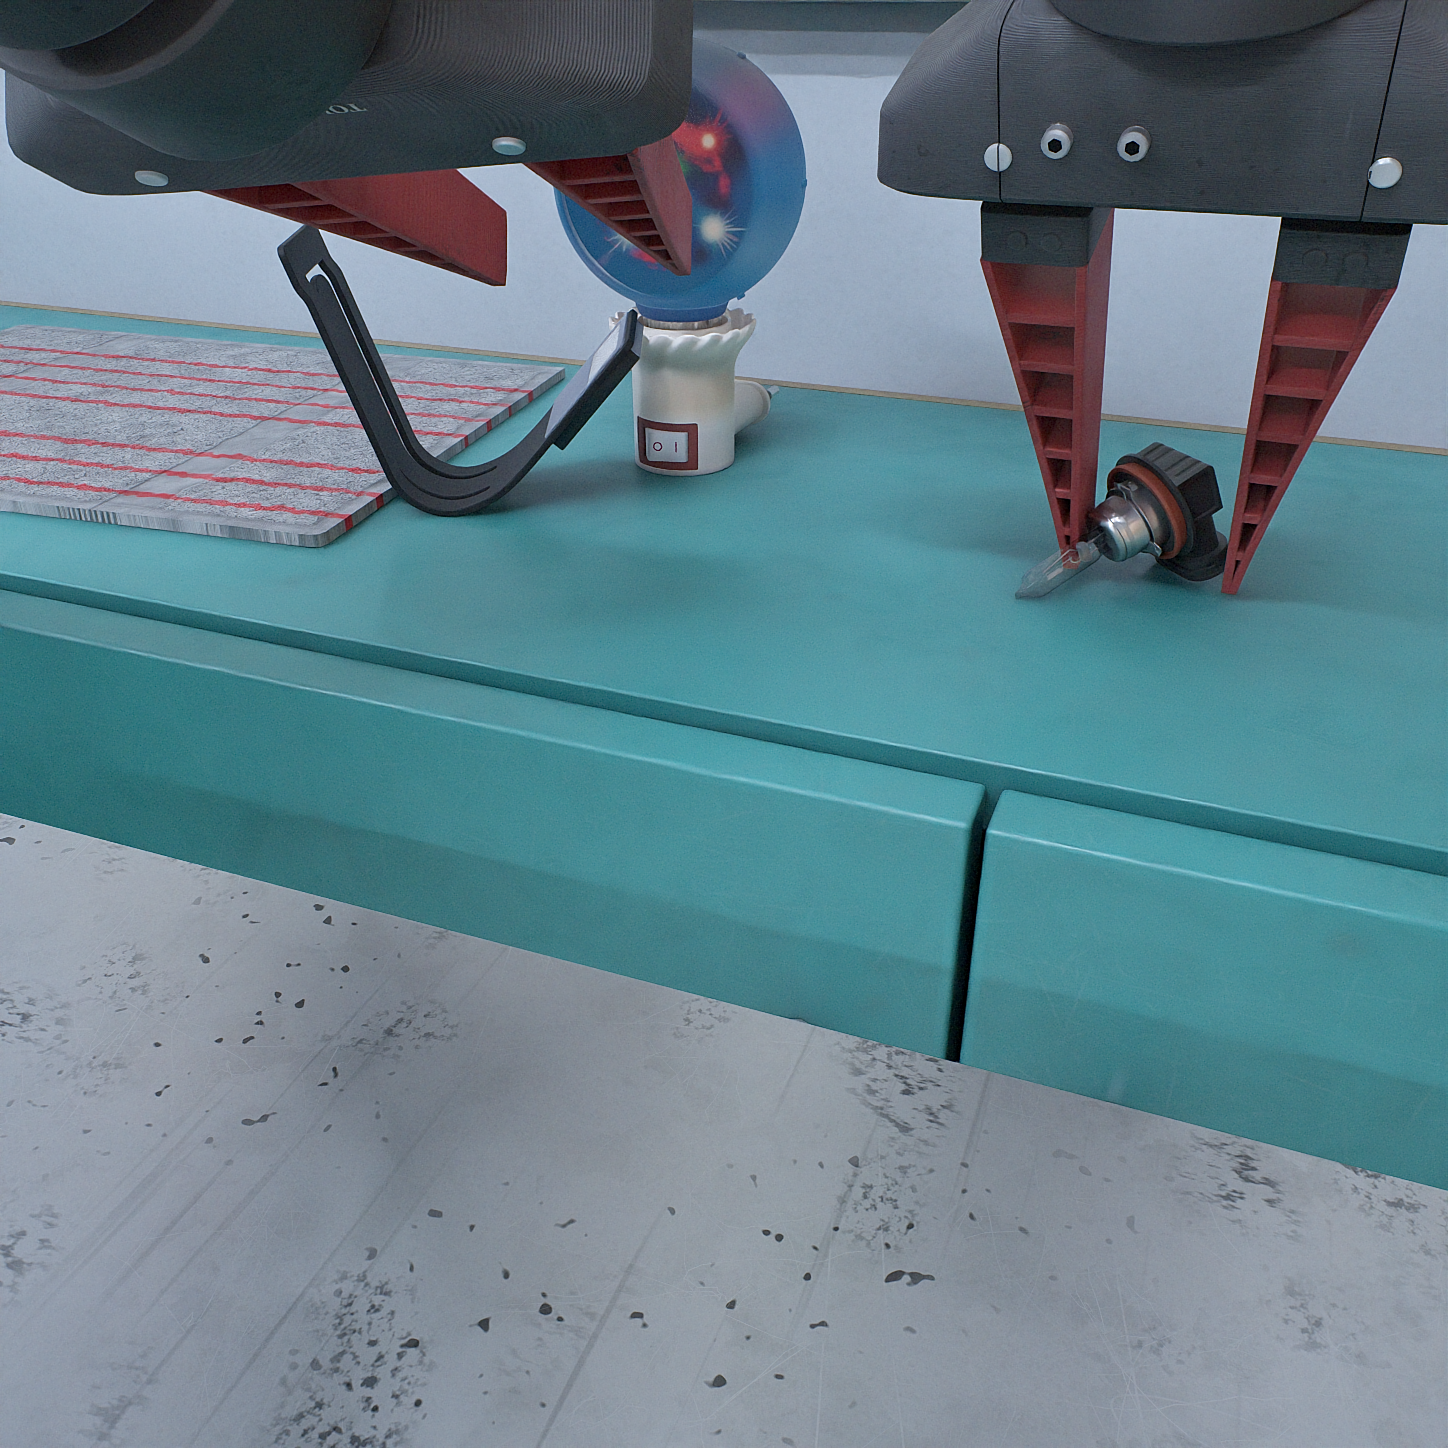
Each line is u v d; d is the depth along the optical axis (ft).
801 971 0.998
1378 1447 0.418
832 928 0.967
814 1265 0.477
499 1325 0.456
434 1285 0.470
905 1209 0.499
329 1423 0.426
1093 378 1.071
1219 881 0.831
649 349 1.381
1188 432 1.596
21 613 1.181
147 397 1.694
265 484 1.401
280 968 0.622
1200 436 1.582
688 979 1.048
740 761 0.954
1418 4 0.750
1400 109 0.766
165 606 1.170
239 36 0.591
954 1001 0.974
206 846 1.202
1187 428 1.612
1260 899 0.825
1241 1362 0.443
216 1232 0.491
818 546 1.280
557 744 0.985
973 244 1.650
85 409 1.647
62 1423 0.426
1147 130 0.832
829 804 0.916
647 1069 0.563
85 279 2.210
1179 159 0.838
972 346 1.709
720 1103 0.546
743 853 0.966
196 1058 0.570
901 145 0.910
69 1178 0.513
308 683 1.062
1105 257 1.010
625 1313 0.460
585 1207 0.500
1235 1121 0.911
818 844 0.936
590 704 1.040
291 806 1.131
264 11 0.589
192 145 0.663
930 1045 0.984
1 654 1.184
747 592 1.184
